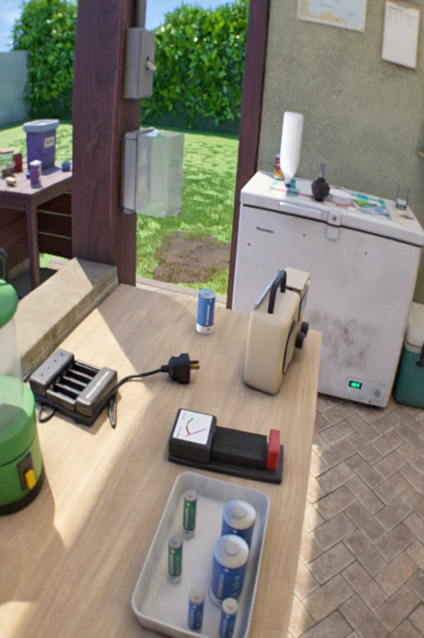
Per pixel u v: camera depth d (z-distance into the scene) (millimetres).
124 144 862
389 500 1739
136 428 574
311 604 1329
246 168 2625
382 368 2157
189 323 820
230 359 736
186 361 655
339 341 2177
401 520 1647
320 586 1397
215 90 10908
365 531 1601
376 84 2267
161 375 679
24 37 11340
